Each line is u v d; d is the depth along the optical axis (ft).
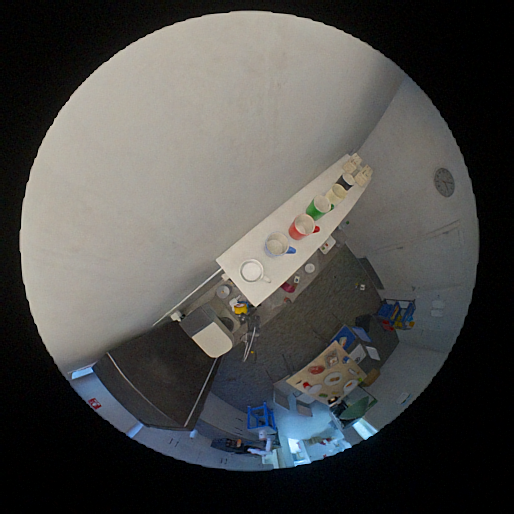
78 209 0.190
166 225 0.623
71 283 0.247
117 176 0.259
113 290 0.580
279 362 5.897
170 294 1.575
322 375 3.623
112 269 0.484
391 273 4.826
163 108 0.206
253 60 0.175
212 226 1.015
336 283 6.856
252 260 1.549
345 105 0.622
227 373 5.735
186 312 3.901
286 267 1.758
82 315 0.369
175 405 0.983
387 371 3.797
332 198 1.723
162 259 0.830
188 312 3.903
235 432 2.363
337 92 0.444
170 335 2.665
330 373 3.611
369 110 0.905
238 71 0.206
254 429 2.557
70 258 0.218
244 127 0.455
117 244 0.431
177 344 2.602
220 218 1.006
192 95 0.222
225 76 0.209
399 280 4.378
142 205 0.422
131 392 0.695
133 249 0.540
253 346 2.457
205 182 0.596
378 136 2.221
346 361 3.467
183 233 0.799
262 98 0.355
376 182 3.468
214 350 2.343
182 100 0.220
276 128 0.565
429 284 2.337
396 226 3.573
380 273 5.673
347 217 6.035
